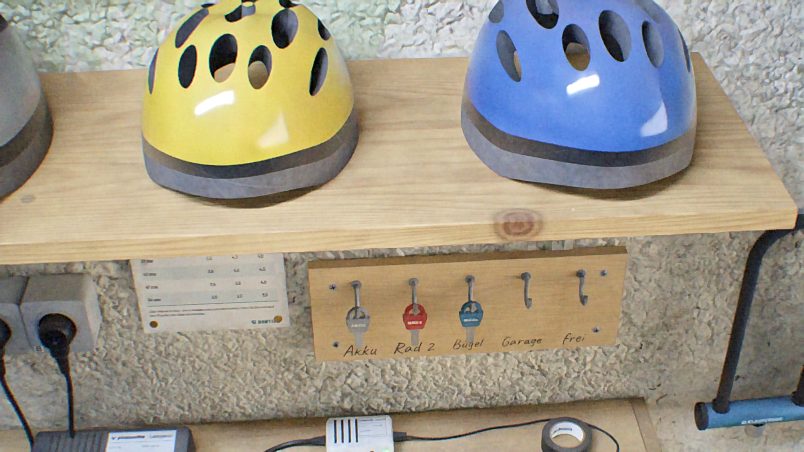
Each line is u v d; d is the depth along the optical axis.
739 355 1.273
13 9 0.925
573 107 0.758
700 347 1.259
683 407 1.312
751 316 1.240
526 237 0.792
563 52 0.766
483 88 0.827
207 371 1.189
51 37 0.945
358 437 1.185
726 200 0.813
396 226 0.774
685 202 0.809
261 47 0.763
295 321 1.163
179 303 1.125
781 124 1.092
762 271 1.203
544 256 1.132
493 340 1.187
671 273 1.188
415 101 0.926
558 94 0.764
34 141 0.815
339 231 0.770
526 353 1.230
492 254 1.132
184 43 0.766
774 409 1.269
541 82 0.773
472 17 0.986
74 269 1.092
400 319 1.155
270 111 0.748
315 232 0.768
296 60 0.774
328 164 0.809
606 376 1.267
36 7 0.927
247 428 1.225
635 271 1.180
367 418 1.209
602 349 1.242
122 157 0.840
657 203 0.807
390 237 0.778
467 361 1.226
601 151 0.761
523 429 1.238
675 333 1.242
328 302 1.130
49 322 1.051
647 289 1.197
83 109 0.903
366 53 0.994
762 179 0.839
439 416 1.252
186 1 0.942
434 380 1.238
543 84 0.772
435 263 1.118
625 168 0.773
